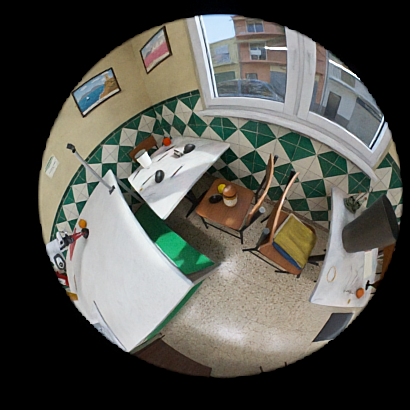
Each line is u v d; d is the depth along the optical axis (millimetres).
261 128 601
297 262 483
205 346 348
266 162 813
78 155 183
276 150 669
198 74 434
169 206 516
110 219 347
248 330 473
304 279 683
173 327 507
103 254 247
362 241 140
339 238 285
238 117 604
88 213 412
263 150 739
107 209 388
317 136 361
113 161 791
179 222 1258
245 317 585
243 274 865
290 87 281
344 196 386
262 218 1156
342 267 203
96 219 363
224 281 848
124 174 991
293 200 937
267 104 447
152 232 976
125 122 698
